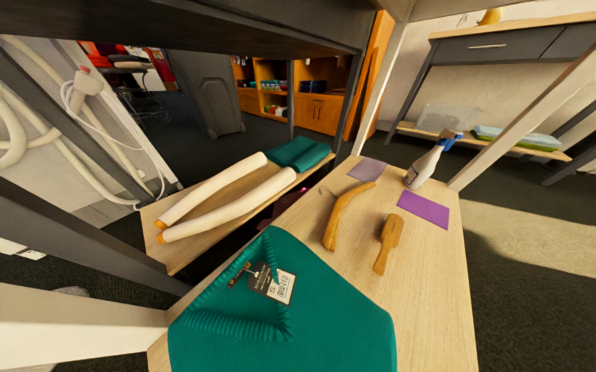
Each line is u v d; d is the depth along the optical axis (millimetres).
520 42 775
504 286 491
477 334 400
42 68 424
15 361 129
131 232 671
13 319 120
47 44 423
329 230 419
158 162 761
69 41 447
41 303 140
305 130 1935
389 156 1299
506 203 814
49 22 243
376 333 191
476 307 447
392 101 1719
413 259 374
